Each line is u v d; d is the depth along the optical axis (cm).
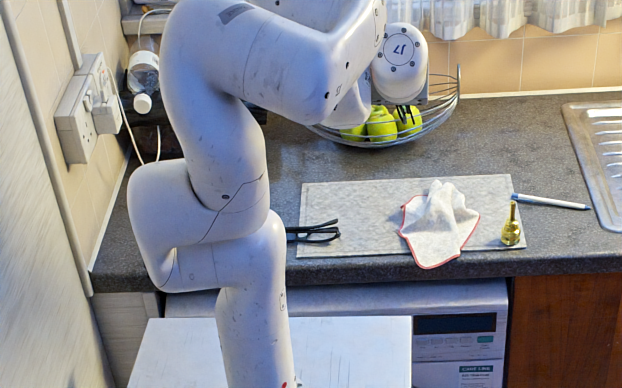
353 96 118.3
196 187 103.4
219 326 125.2
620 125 196.0
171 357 146.6
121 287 166.3
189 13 91.3
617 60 202.0
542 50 200.4
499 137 193.3
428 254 163.8
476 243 165.7
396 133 183.8
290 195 180.8
